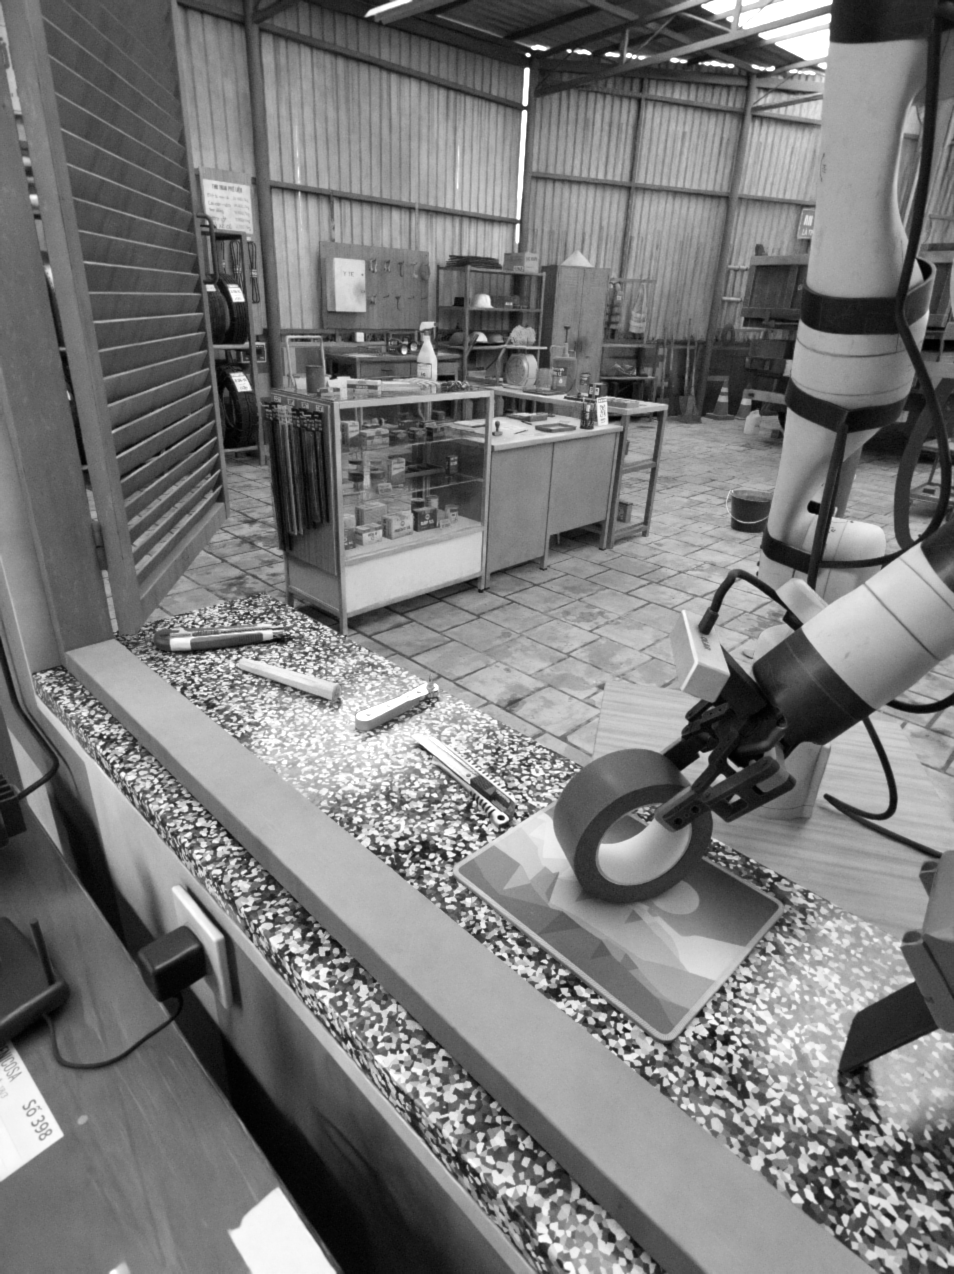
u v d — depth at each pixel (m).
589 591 3.848
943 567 0.443
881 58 0.433
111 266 0.850
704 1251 0.346
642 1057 0.465
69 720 0.810
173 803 0.675
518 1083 0.416
